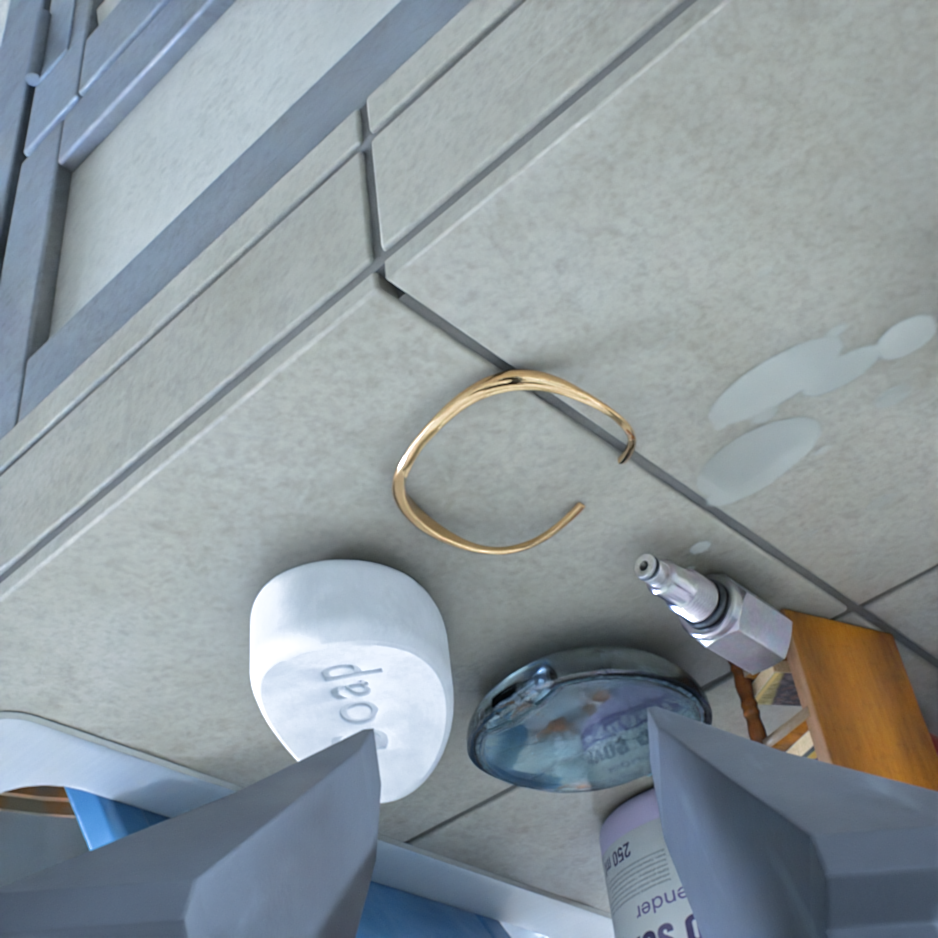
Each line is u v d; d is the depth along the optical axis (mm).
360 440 319
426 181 284
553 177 264
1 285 478
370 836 189
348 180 310
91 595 356
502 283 285
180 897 125
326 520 341
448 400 311
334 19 386
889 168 271
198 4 456
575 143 259
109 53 505
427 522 339
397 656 342
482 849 503
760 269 289
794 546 370
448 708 369
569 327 297
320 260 303
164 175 429
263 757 432
